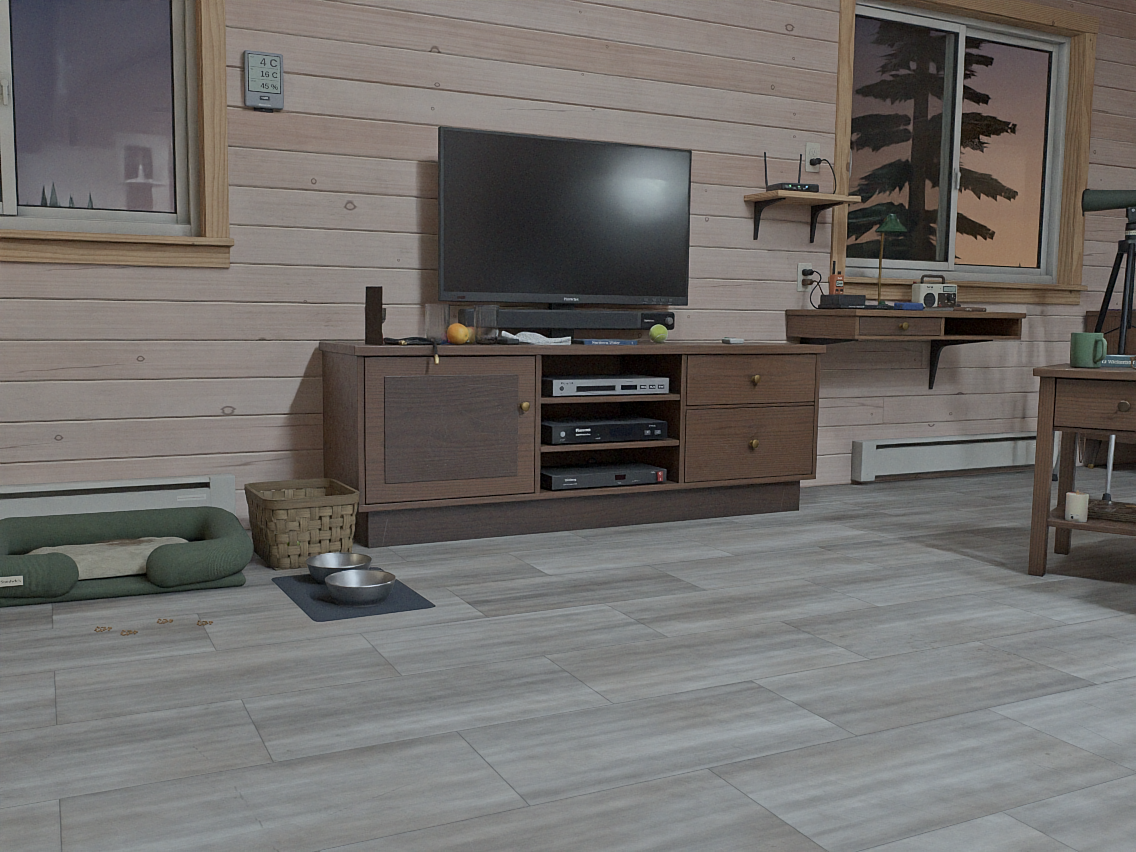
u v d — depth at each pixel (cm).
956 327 461.6
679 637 234.5
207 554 265.4
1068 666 217.9
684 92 398.1
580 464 368.3
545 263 365.6
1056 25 478.5
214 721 182.9
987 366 483.3
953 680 208.6
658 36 390.8
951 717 189.2
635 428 352.4
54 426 314.1
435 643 227.9
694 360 358.9
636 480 354.6
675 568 298.6
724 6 402.0
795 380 378.8
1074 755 173.1
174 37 327.5
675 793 157.7
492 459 329.1
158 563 260.7
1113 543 339.6
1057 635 239.3
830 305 410.3
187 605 254.5
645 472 355.9
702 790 158.8
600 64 381.4
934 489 443.4
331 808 151.4
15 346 307.4
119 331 319.4
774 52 414.2
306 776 161.7
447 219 348.3
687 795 157.1
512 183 357.1
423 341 332.3
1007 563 309.8
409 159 354.1
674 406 362.2
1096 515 297.1
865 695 199.8
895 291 452.4
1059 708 194.1
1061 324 502.3
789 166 422.9
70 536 288.6
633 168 377.0
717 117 405.6
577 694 198.4
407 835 143.9
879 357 453.9
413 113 352.8
